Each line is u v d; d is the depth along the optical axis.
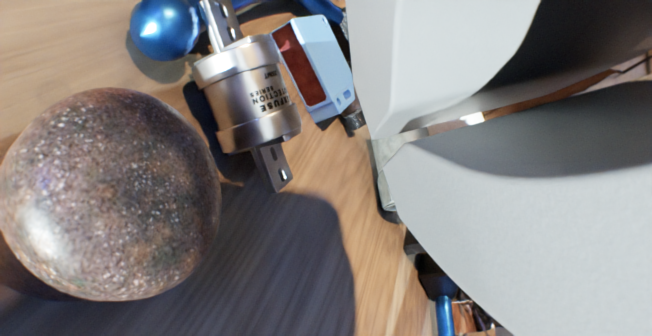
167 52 0.088
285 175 0.117
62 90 0.072
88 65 0.079
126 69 0.089
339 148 0.190
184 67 0.108
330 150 0.181
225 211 0.108
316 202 0.155
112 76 0.084
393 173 0.061
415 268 0.245
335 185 0.175
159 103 0.057
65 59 0.074
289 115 0.103
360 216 0.190
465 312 0.284
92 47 0.081
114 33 0.087
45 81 0.069
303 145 0.159
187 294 0.087
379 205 0.217
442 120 0.076
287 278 0.124
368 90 0.059
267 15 0.163
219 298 0.096
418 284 0.242
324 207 0.160
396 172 0.058
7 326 0.053
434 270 0.239
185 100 0.105
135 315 0.073
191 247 0.054
